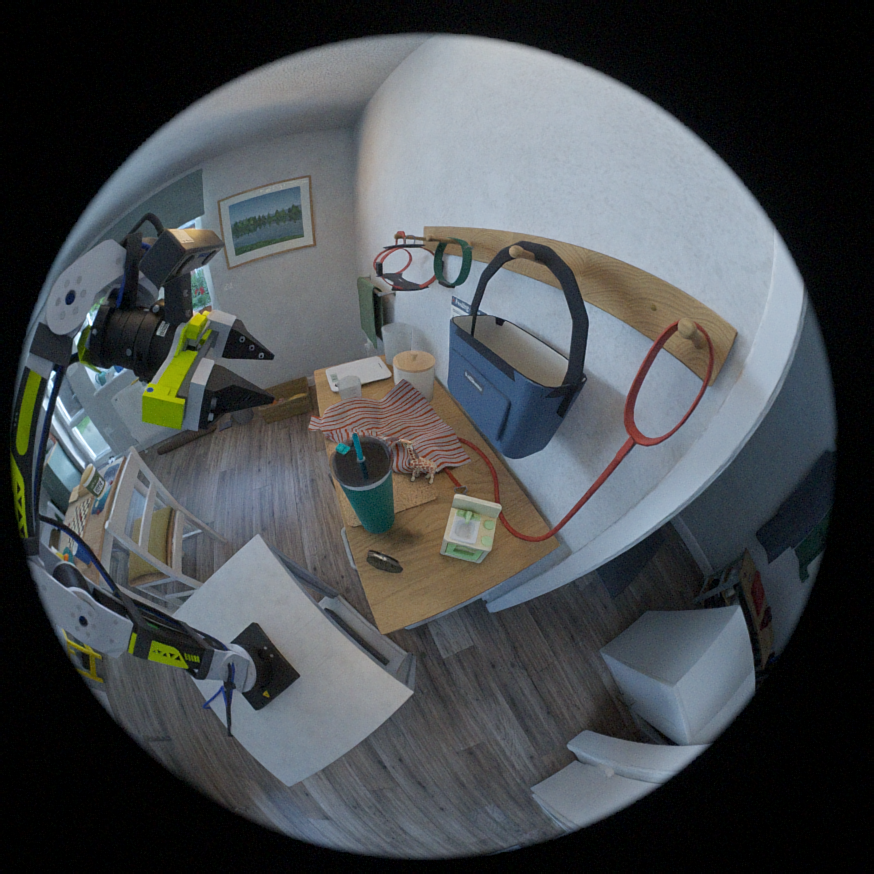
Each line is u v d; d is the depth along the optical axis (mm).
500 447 393
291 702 251
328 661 325
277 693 250
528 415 317
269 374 1950
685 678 193
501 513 519
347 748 200
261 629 340
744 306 73
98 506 432
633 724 392
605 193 157
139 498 1225
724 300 97
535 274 336
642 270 175
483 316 445
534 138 167
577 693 665
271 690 251
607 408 322
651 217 126
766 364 66
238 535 1205
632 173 99
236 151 474
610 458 338
